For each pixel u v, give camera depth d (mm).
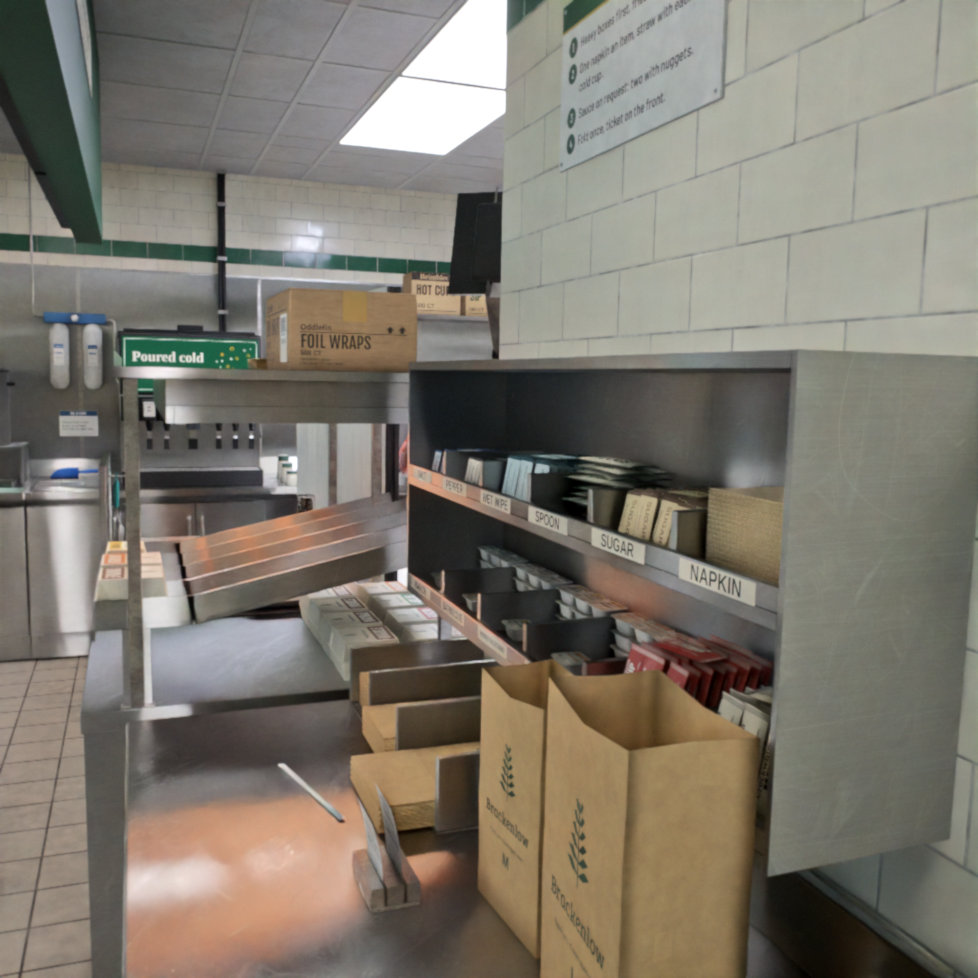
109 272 5549
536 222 1722
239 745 1585
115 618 1729
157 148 5114
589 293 1529
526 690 1146
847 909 944
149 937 1039
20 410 5465
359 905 1113
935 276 869
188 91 4054
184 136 4843
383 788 1336
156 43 3474
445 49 3458
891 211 918
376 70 3729
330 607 2216
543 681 1159
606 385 1463
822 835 808
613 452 1447
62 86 1692
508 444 1852
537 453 1689
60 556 4898
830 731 798
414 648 1830
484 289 2433
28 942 2523
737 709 917
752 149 1121
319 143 4939
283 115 4416
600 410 1484
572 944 846
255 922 1073
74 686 4590
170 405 1737
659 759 735
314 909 1102
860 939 921
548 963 911
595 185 1501
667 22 1279
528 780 1019
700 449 1224
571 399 1581
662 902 753
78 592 4949
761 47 1100
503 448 1868
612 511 1121
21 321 5414
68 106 1820
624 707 921
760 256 1111
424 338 6274
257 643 2189
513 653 1319
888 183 920
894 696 819
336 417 1848
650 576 963
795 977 993
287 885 1153
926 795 846
